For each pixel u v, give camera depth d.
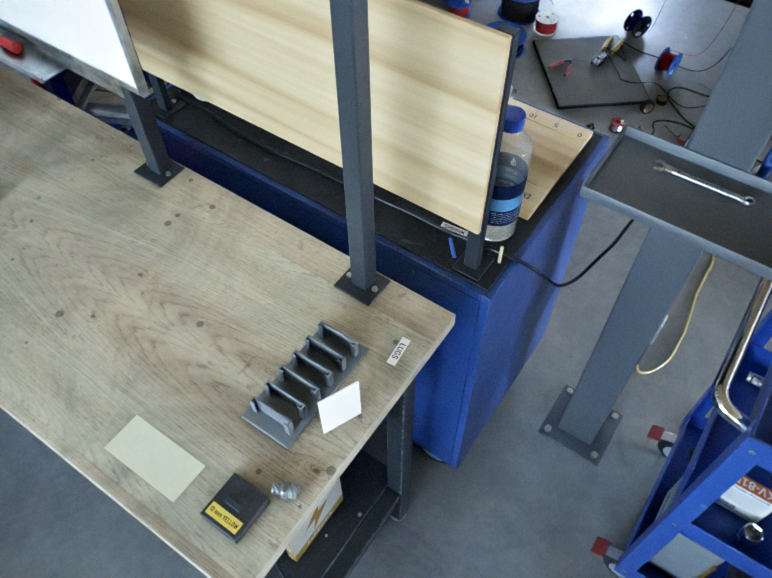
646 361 2.033
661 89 2.807
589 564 1.686
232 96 1.174
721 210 1.012
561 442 1.871
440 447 1.640
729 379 1.030
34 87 1.387
